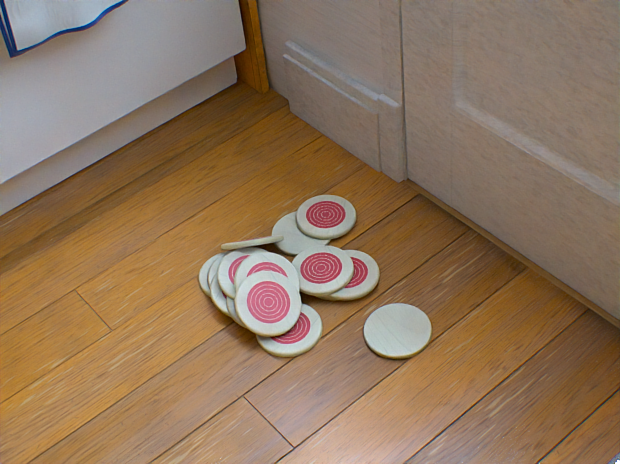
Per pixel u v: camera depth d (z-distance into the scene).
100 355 1.500
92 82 1.661
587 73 1.259
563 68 1.289
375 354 1.450
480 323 1.472
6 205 1.739
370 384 1.413
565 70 1.288
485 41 1.384
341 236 1.630
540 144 1.400
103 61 1.654
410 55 1.518
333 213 1.644
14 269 1.650
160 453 1.365
